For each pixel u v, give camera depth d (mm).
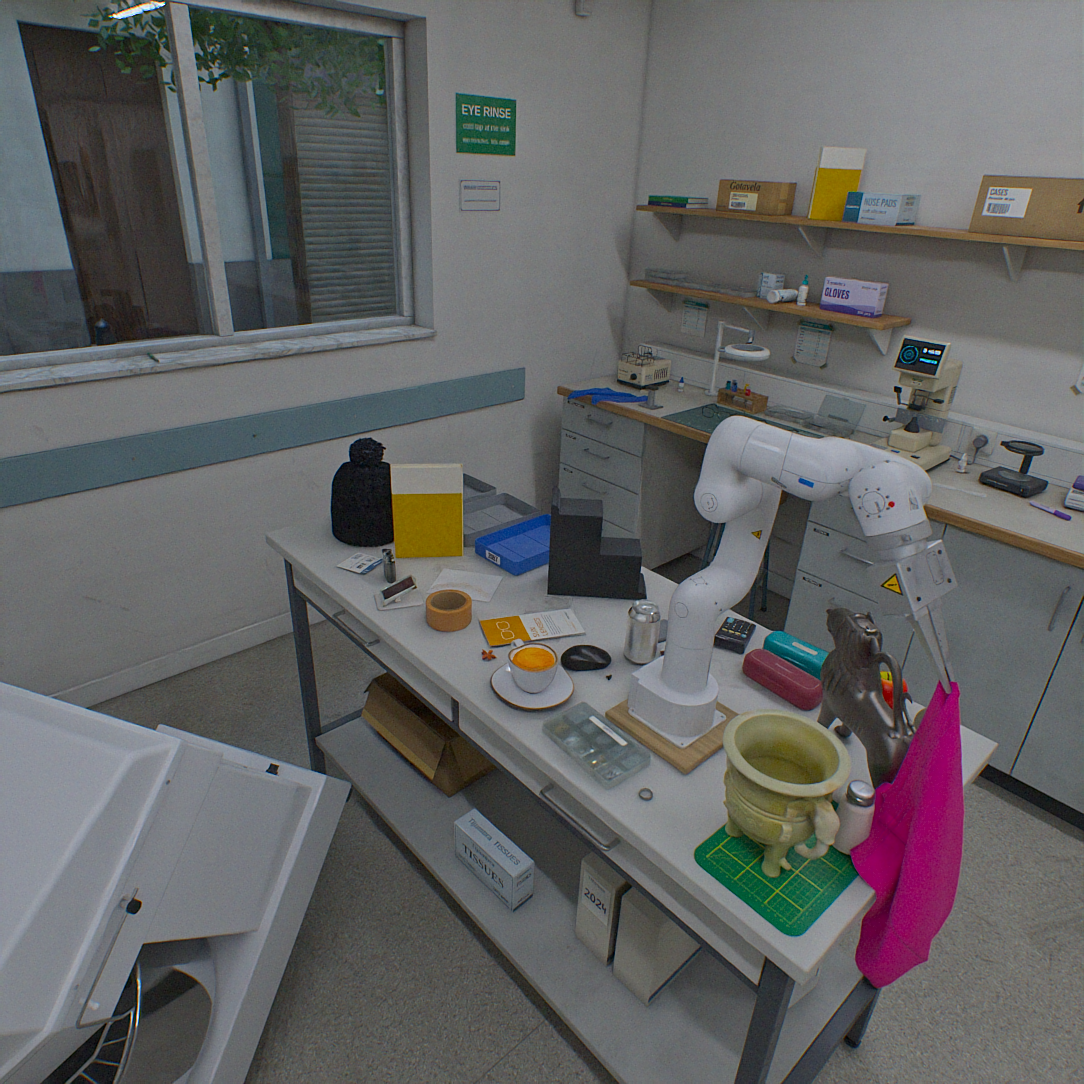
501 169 3072
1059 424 2582
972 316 2689
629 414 3162
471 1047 1711
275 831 1551
